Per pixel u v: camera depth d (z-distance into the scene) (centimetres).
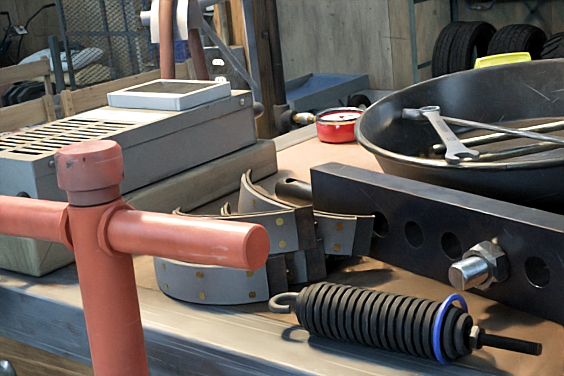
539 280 60.6
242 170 96.0
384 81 681.1
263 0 210.9
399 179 71.6
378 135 93.5
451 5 622.0
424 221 67.4
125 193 85.4
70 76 554.5
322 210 77.6
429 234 67.3
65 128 87.8
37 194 77.2
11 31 887.9
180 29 151.5
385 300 57.3
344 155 105.4
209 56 209.3
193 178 90.3
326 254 70.6
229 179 94.5
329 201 76.4
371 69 685.4
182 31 151.5
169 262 69.0
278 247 67.3
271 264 67.2
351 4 680.1
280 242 67.2
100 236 53.4
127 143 84.2
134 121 87.6
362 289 59.0
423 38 649.9
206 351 62.2
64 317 72.1
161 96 91.0
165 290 70.7
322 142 112.4
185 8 152.5
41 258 76.9
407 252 69.9
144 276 75.0
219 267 66.8
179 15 152.1
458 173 76.7
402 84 671.9
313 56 716.1
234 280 66.9
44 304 73.4
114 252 54.3
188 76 468.9
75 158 52.6
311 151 108.8
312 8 703.6
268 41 213.7
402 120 98.0
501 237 61.5
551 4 584.8
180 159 89.8
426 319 54.8
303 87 669.4
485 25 585.6
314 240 68.3
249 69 209.5
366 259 73.5
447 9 631.6
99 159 52.8
